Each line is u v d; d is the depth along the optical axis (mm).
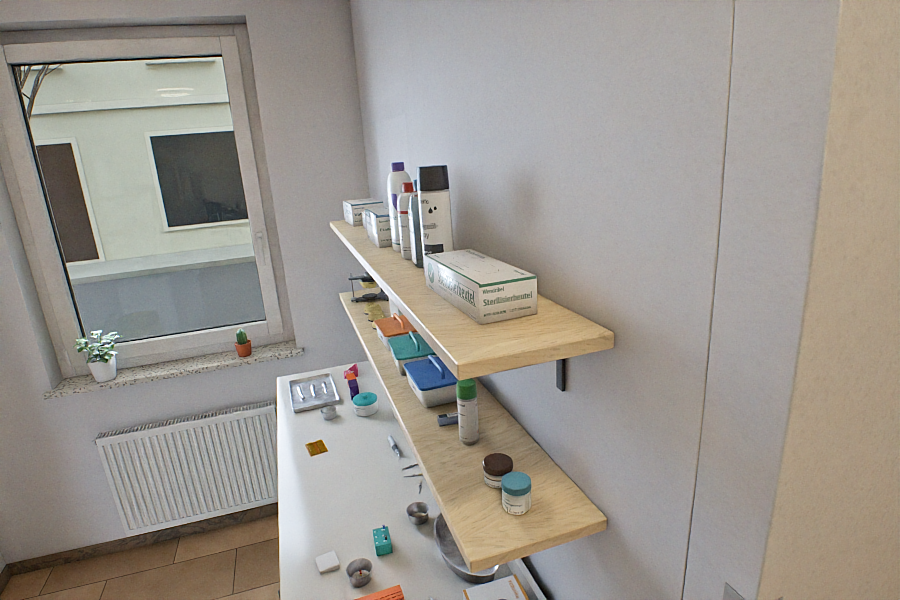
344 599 1108
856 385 472
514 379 1059
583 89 673
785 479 472
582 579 893
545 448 963
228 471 2477
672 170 543
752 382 483
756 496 497
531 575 1069
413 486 1480
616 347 693
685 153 521
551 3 712
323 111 2287
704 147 496
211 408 2467
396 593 1077
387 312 1867
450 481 892
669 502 630
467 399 970
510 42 848
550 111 762
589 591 873
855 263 427
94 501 2398
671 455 614
